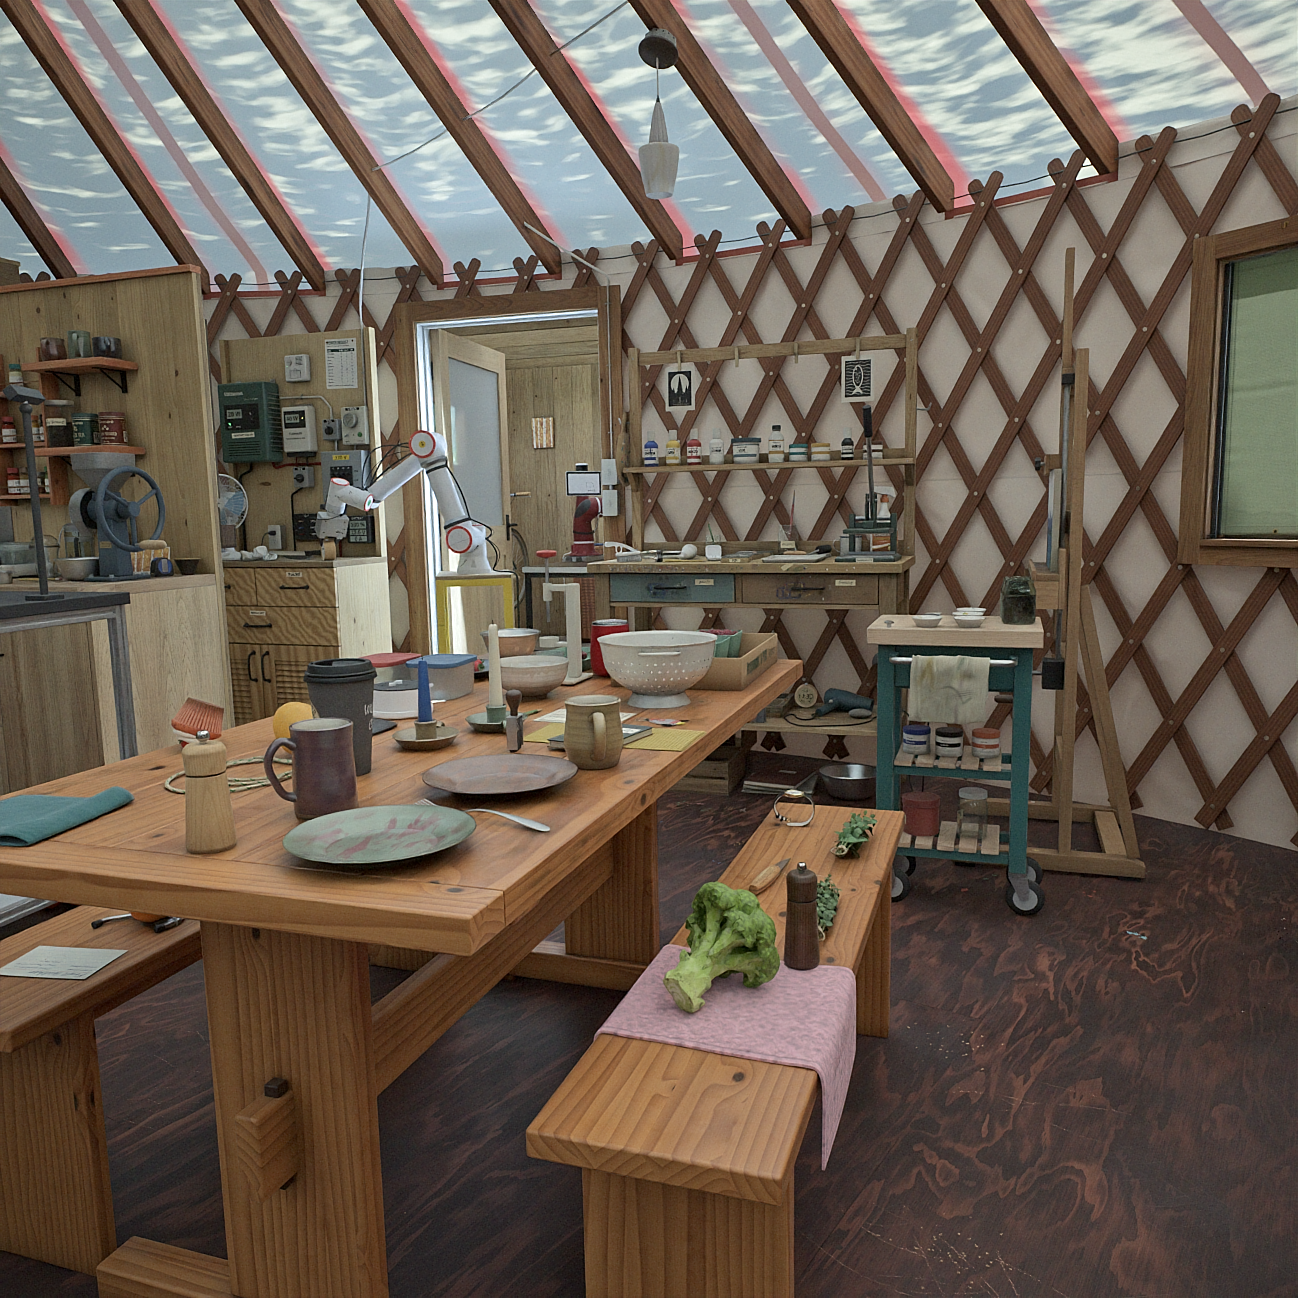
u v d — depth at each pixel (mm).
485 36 3613
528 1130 1123
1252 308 3209
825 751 4540
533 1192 1714
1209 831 3486
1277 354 3159
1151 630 3596
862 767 4066
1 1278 1544
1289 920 2745
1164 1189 1690
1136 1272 1510
